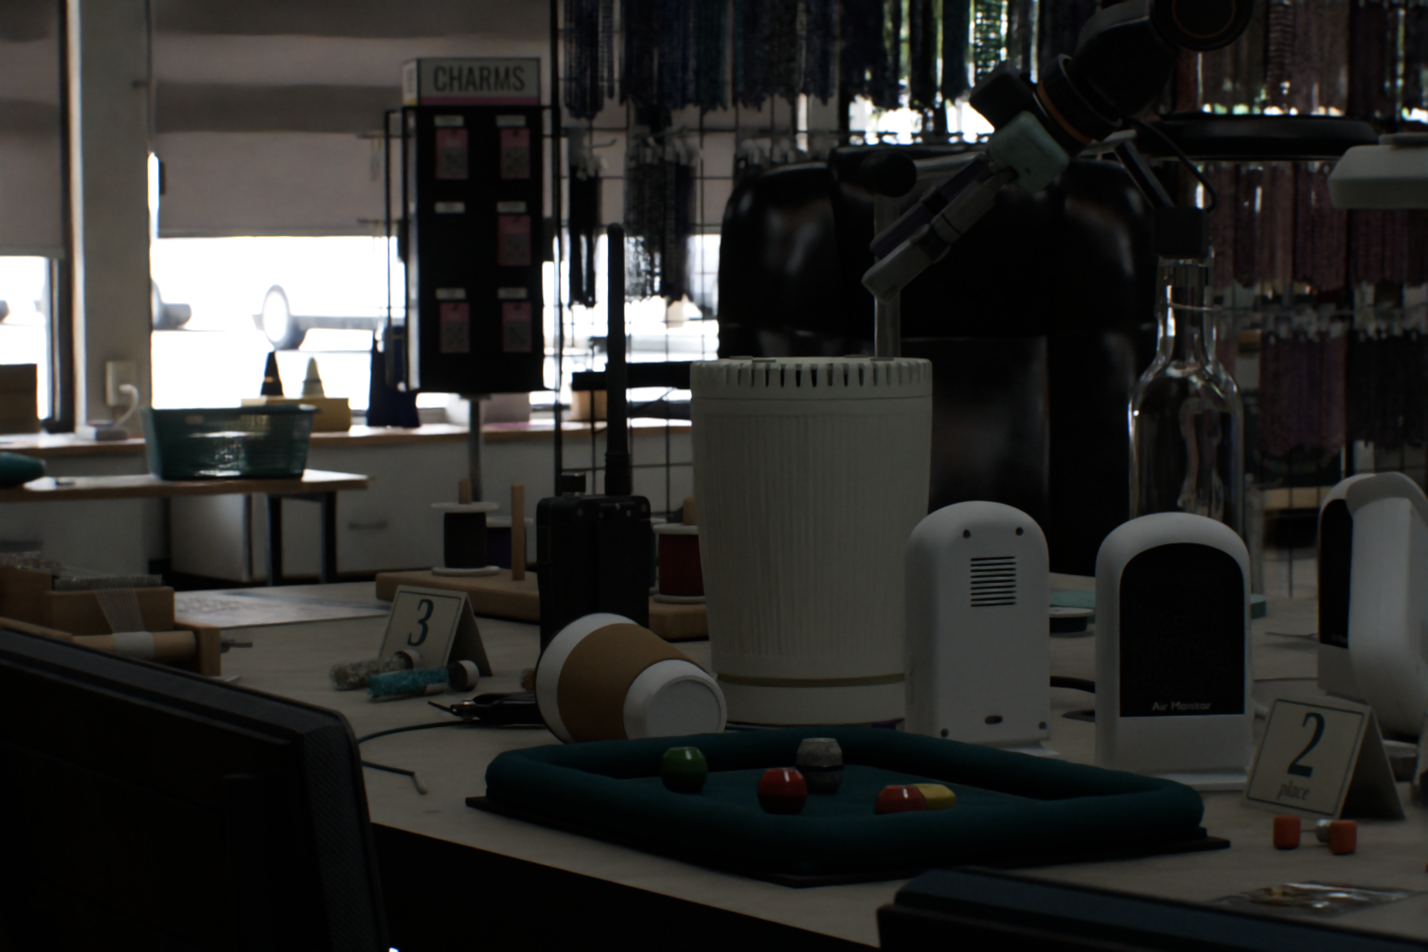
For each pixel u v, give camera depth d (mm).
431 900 1713
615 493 2319
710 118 12888
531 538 11973
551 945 1780
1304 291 13497
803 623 2078
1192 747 1834
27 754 1671
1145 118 7389
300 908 1422
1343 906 1514
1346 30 7720
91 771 1602
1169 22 2026
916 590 1919
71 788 1626
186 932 1538
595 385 6658
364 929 1423
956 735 1918
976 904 1037
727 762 1850
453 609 2335
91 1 11787
